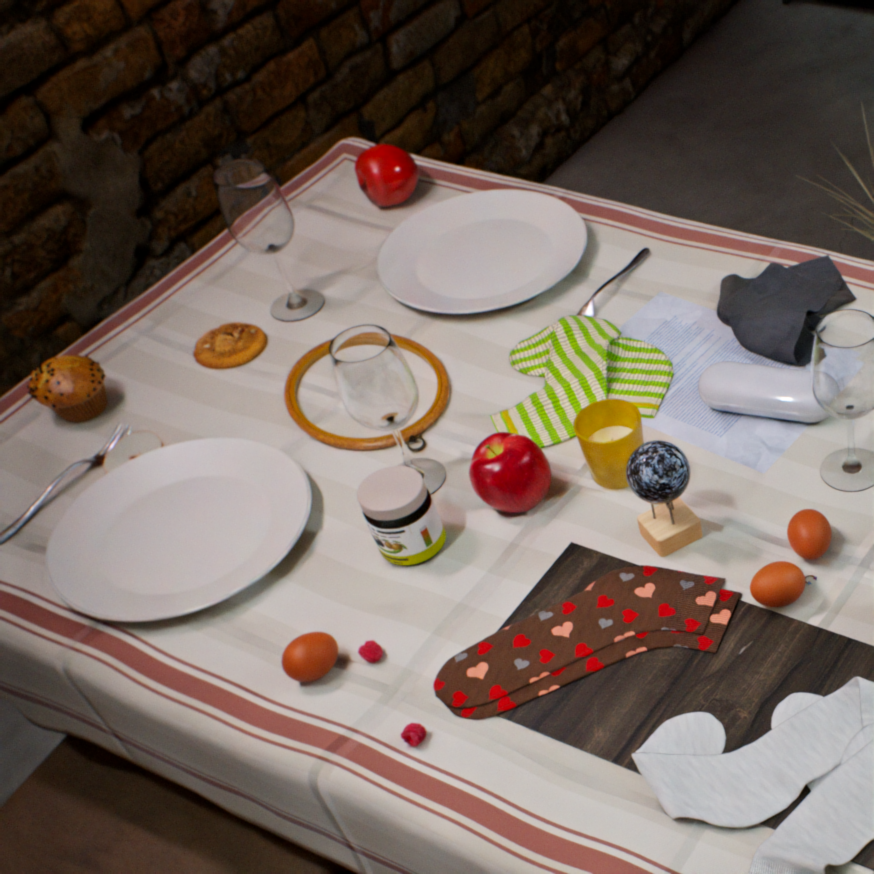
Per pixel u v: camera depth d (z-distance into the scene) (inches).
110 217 86.46
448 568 51.23
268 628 49.85
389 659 48.36
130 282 89.52
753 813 42.38
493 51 114.98
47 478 56.60
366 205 69.24
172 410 59.07
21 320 83.51
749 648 47.21
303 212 69.14
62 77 80.98
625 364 58.51
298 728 46.31
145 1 84.21
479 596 50.11
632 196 122.60
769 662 46.71
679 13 136.98
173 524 53.66
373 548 52.28
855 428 54.77
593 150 128.56
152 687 48.14
